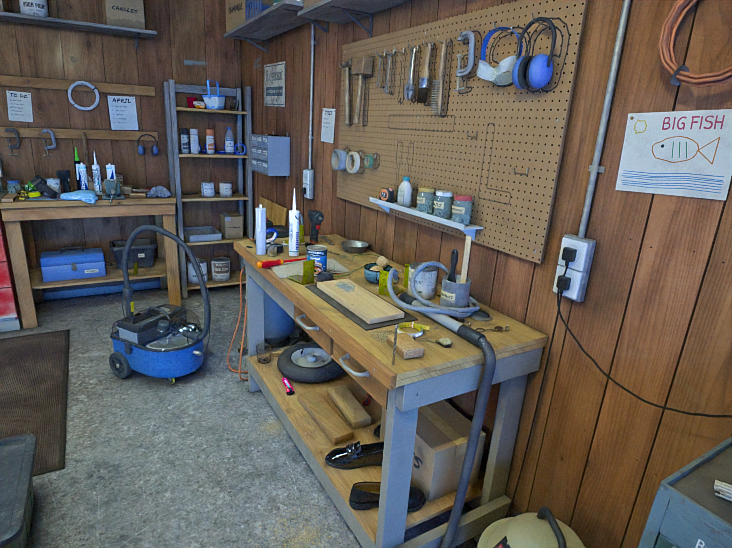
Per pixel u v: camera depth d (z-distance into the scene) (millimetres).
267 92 3533
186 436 2283
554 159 1384
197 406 2531
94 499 1865
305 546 1721
